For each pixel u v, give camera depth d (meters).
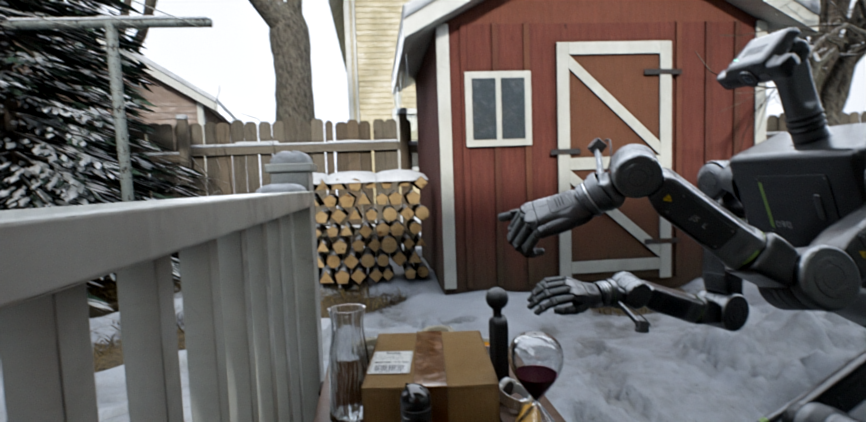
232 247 0.640
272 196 0.665
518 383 0.934
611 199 0.729
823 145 0.930
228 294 0.644
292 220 1.042
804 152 0.943
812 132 0.964
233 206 0.479
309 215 1.131
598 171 0.778
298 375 1.039
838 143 0.907
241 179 5.456
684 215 0.706
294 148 5.447
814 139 0.966
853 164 0.859
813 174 0.934
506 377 0.928
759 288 0.759
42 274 0.202
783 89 0.968
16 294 0.187
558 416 0.862
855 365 1.214
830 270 0.685
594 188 0.733
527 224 0.778
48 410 0.271
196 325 0.521
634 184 0.704
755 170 1.052
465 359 0.802
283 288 0.910
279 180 1.119
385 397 0.703
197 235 0.379
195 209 0.377
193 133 5.398
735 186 1.133
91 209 0.257
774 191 1.029
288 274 1.021
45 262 0.204
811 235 0.994
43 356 0.269
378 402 0.704
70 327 0.280
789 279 0.692
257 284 0.770
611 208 0.740
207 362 0.525
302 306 1.146
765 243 0.693
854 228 0.721
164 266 0.407
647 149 0.722
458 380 0.719
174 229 0.336
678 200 0.701
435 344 0.877
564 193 0.778
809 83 0.957
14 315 0.266
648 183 0.698
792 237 1.039
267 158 5.464
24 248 0.193
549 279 1.092
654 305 1.128
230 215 0.468
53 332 0.268
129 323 0.393
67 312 0.278
